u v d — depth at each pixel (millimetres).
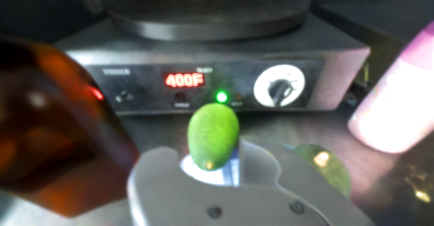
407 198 200
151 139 267
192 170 224
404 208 193
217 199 64
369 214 187
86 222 185
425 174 222
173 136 271
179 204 62
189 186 71
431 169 227
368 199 199
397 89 203
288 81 234
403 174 221
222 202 62
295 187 70
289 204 61
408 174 222
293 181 73
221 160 187
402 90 199
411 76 190
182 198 64
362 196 201
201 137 190
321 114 306
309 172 79
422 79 184
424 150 248
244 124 289
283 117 301
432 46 174
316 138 265
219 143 188
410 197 201
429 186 211
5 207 200
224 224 54
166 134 275
